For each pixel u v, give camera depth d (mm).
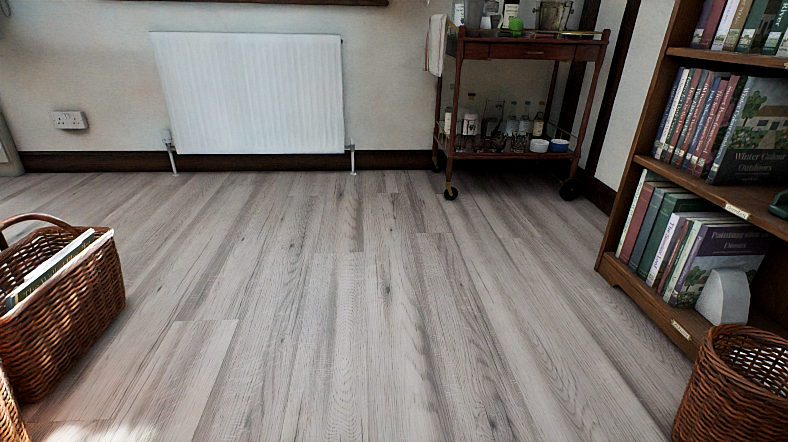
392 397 955
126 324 1159
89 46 1963
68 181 2124
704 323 1080
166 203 1903
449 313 1233
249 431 869
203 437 854
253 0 1893
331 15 1984
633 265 1292
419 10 2004
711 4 1029
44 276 905
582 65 2064
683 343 1064
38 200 1903
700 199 1124
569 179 1974
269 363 1041
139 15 1919
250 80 2016
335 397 952
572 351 1101
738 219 1061
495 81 2196
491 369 1039
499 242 1635
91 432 858
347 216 1819
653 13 1564
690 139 1089
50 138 2151
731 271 1066
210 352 1070
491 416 915
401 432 875
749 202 926
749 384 674
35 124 2111
